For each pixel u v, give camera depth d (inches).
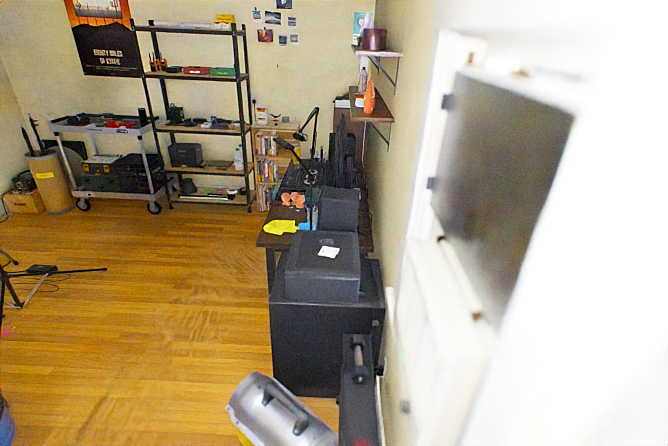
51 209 142.39
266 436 57.14
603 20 13.26
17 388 74.90
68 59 137.16
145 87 127.28
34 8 129.03
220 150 153.46
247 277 111.70
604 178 13.00
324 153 122.42
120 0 127.05
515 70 24.95
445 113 39.03
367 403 53.68
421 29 48.77
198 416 71.11
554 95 20.77
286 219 86.22
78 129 128.06
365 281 69.56
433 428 31.13
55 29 132.20
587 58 20.79
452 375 27.70
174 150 141.02
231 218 146.12
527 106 22.04
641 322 12.04
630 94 12.01
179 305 99.21
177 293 103.63
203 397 74.81
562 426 15.80
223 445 66.38
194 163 144.02
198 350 85.65
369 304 63.66
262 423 57.83
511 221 23.35
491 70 31.84
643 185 11.60
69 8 128.63
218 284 108.06
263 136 140.92
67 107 146.15
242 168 145.20
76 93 143.33
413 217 46.21
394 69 72.45
